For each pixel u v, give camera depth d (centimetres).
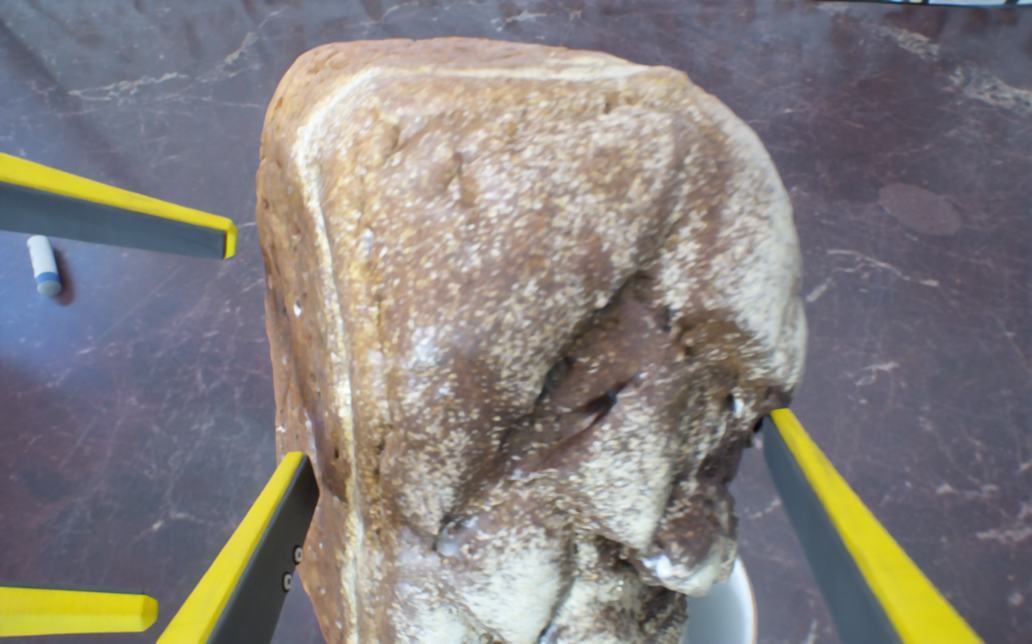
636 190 10.2
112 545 40.2
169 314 48.0
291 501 13.1
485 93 10.4
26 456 44.1
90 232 16.4
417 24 59.8
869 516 10.5
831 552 10.5
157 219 16.1
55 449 44.0
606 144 10.2
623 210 10.1
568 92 10.7
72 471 43.1
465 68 11.3
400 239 9.8
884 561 9.7
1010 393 37.0
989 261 41.0
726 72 51.6
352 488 13.1
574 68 12.0
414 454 10.6
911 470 35.8
